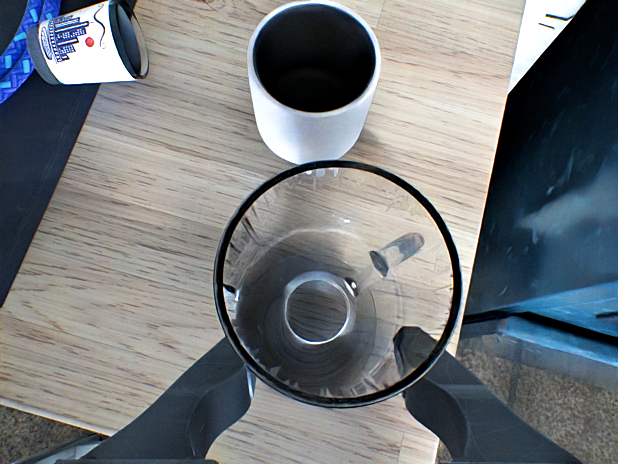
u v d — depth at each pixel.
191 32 0.340
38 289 0.293
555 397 1.112
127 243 0.301
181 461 0.126
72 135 0.316
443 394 0.160
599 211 0.527
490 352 0.975
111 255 0.299
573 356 0.721
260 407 0.281
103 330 0.288
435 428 0.169
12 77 0.314
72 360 0.283
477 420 0.147
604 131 0.565
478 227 0.313
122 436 0.145
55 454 0.843
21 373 0.281
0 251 0.296
